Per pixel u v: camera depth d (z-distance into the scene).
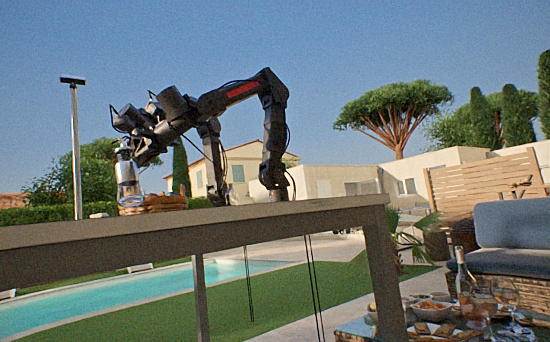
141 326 3.424
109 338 3.147
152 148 0.882
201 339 1.451
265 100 1.055
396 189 14.275
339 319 2.802
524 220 2.653
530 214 2.633
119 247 0.408
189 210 0.458
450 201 6.847
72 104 1.320
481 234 2.870
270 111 1.018
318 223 0.612
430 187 7.119
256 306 3.588
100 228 0.391
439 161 12.790
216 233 0.487
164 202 1.157
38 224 0.358
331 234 11.452
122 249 0.410
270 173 0.959
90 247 0.390
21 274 0.351
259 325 2.916
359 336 1.397
